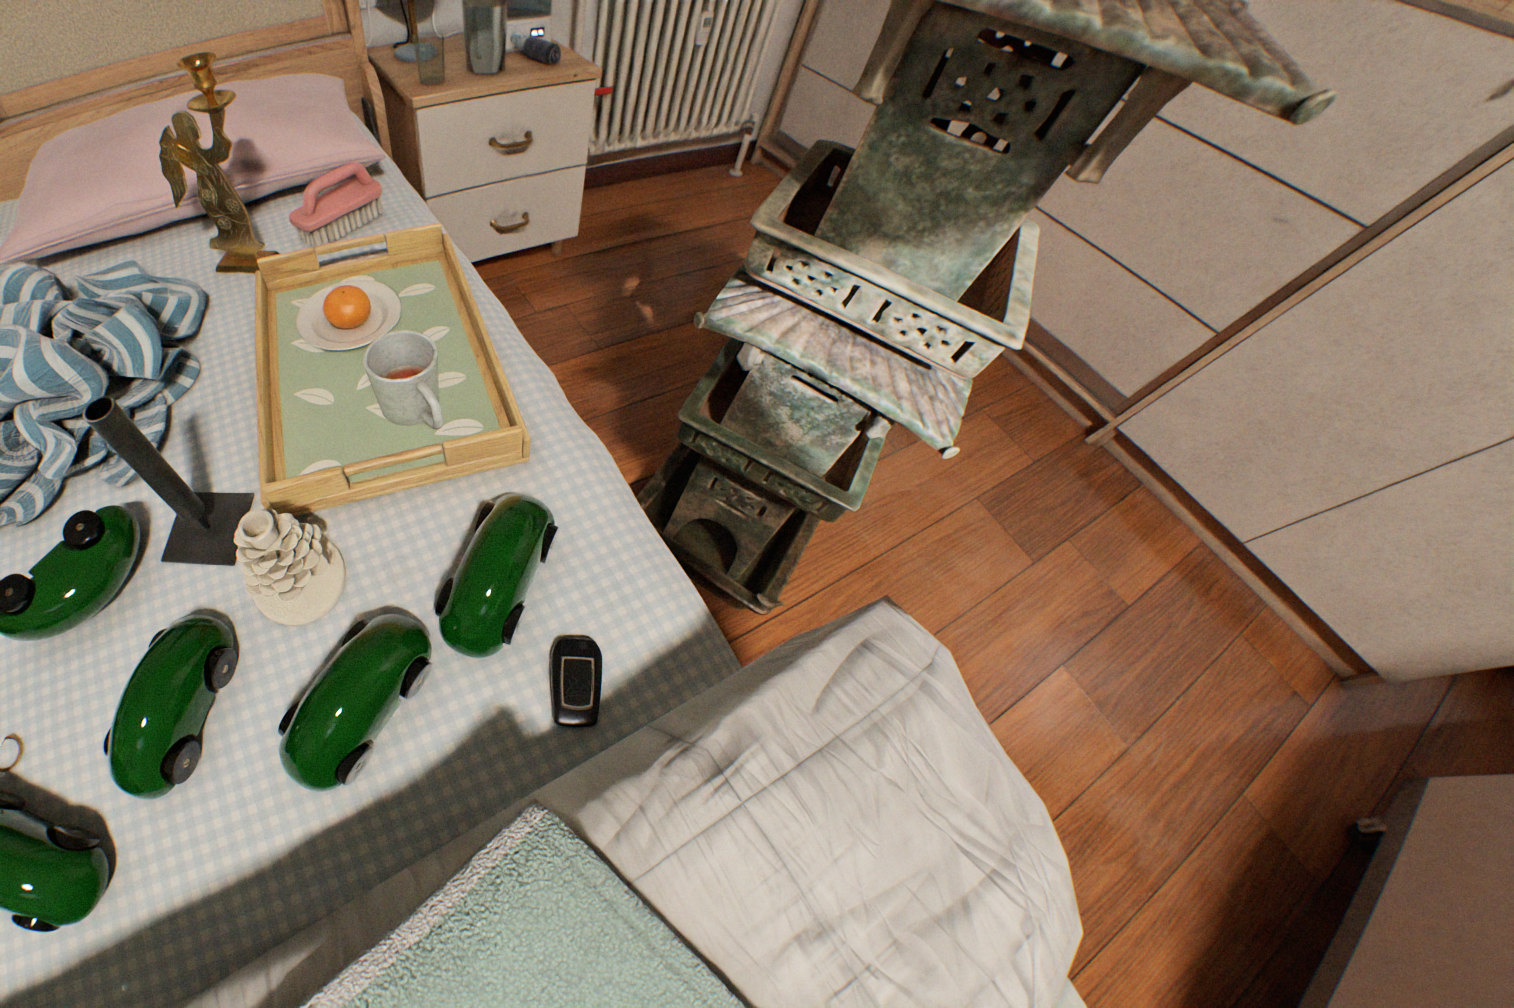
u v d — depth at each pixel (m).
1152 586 1.053
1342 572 0.867
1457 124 0.589
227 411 0.633
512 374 0.649
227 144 0.609
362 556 0.534
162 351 0.615
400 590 0.516
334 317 0.644
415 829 0.410
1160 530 1.128
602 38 1.351
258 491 0.574
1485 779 0.638
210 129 0.778
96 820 0.410
